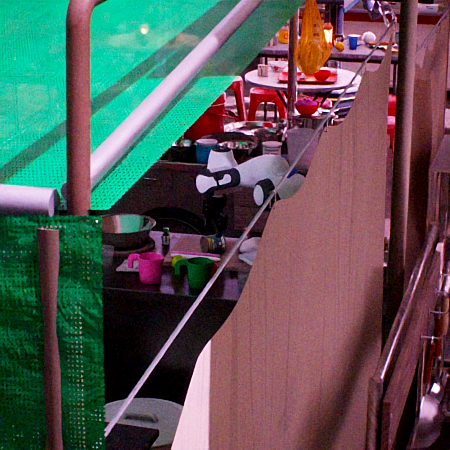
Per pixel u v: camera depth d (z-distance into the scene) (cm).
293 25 673.0
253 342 223.6
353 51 993.1
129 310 483.4
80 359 137.5
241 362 217.4
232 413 215.5
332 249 290.8
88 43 130.7
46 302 136.5
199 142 649.9
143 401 472.5
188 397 190.7
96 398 138.3
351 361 330.5
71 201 134.1
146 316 482.3
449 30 549.3
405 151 363.8
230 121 1093.2
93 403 138.6
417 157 418.6
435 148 473.6
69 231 134.6
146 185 664.3
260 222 648.0
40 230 134.3
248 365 221.3
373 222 354.5
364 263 342.8
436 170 384.8
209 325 476.5
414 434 331.3
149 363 487.9
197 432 199.4
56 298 136.2
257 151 657.0
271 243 232.1
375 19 1064.1
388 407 276.1
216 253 510.8
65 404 139.8
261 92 988.0
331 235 288.7
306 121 668.7
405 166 365.2
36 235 134.8
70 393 139.2
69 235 133.8
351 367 331.6
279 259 238.9
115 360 491.4
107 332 488.6
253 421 226.4
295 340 261.9
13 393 141.5
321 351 291.8
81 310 135.7
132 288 478.6
